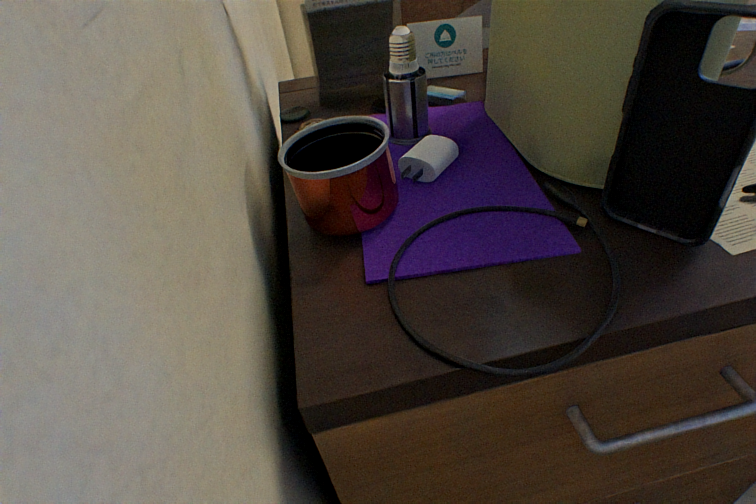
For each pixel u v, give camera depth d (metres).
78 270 0.113
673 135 0.309
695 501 0.577
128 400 0.124
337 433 0.288
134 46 0.183
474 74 0.626
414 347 0.288
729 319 0.305
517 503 0.440
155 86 0.198
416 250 0.353
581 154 0.383
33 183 0.103
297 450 0.342
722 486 0.561
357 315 0.312
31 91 0.110
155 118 0.190
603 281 0.316
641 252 0.335
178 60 0.243
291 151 0.375
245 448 0.217
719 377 0.360
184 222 0.198
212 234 0.237
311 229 0.390
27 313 0.093
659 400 0.362
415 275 0.334
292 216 0.407
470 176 0.426
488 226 0.367
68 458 0.096
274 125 0.692
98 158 0.135
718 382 0.365
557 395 0.320
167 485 0.135
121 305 0.131
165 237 0.174
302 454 0.358
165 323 0.157
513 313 0.301
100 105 0.144
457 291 0.321
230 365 0.221
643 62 0.297
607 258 0.333
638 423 0.382
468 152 0.460
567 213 0.358
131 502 0.115
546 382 0.305
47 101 0.115
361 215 0.357
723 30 0.317
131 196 0.152
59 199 0.112
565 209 0.381
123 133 0.156
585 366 0.304
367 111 0.564
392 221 0.383
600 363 0.305
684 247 0.335
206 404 0.179
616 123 0.356
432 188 0.416
